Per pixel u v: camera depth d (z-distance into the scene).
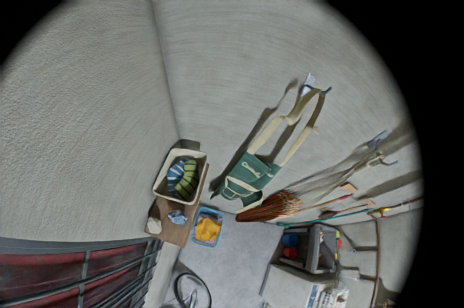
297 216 0.940
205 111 0.326
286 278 0.850
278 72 0.128
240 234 1.600
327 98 0.102
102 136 0.140
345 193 0.304
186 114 0.359
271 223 1.611
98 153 0.144
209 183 0.911
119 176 0.214
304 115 0.186
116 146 0.180
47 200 0.070
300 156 0.323
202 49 0.137
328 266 0.587
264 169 0.390
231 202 1.211
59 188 0.087
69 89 0.052
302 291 0.539
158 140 0.328
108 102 0.120
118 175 0.210
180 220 0.358
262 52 0.103
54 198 0.080
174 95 0.289
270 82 0.162
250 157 0.397
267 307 1.000
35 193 0.052
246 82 0.190
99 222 0.176
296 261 1.025
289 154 0.292
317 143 0.230
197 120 0.374
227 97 0.253
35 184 0.051
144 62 0.133
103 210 0.184
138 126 0.220
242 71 0.166
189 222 0.386
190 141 0.504
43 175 0.060
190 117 0.368
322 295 0.363
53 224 0.079
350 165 0.183
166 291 1.308
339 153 0.191
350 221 0.484
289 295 0.659
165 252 0.770
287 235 1.364
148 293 0.537
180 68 0.196
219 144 0.465
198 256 1.520
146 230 0.382
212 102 0.285
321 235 0.858
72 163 0.101
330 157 0.233
